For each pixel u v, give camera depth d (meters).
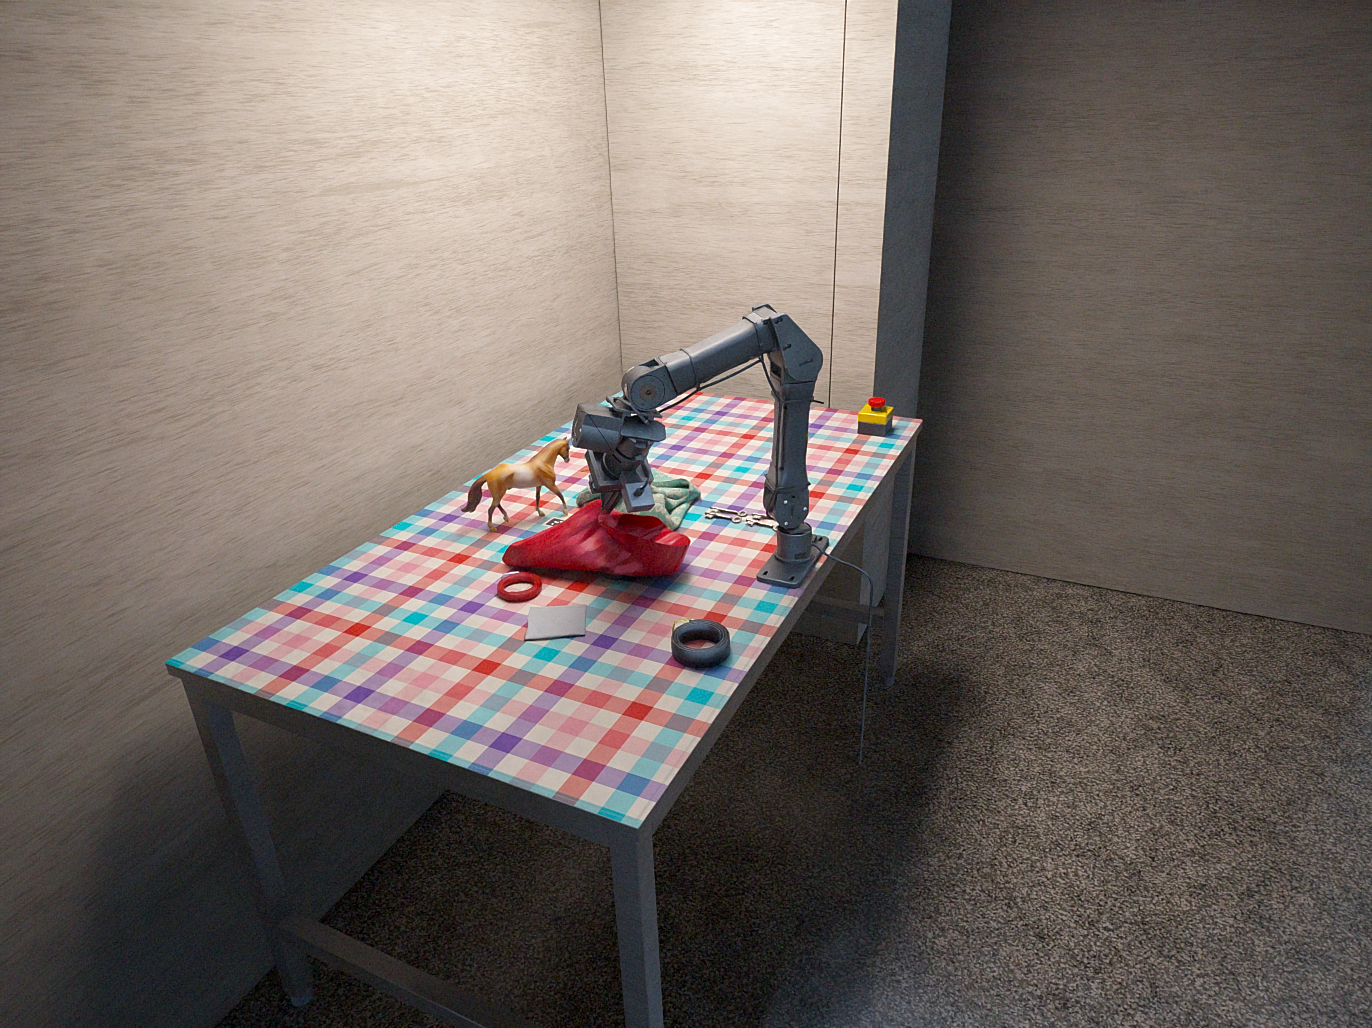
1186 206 2.462
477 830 2.103
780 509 1.526
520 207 2.116
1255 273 2.458
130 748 1.426
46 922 1.346
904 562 2.398
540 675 1.321
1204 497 2.745
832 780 2.219
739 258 2.389
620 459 1.426
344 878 1.931
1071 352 2.738
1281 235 2.399
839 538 1.685
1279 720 2.375
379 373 1.788
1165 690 2.502
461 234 1.943
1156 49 2.351
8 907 1.291
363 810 1.952
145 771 1.456
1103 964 1.745
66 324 1.236
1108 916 1.843
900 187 2.295
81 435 1.279
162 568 1.426
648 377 1.364
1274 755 2.256
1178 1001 1.672
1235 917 1.832
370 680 1.322
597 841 1.106
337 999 1.722
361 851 1.968
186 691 1.405
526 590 1.516
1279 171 2.345
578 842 2.061
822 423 2.241
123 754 1.416
